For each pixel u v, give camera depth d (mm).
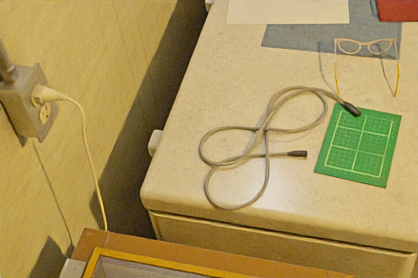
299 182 1164
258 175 1183
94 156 1323
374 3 1454
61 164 1179
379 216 1100
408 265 1145
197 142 1250
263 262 1010
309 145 1216
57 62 1111
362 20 1428
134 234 1639
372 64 1338
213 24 1473
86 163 1289
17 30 971
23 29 987
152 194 1184
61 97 946
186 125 1281
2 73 924
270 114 1262
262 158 1208
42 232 1140
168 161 1227
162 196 1179
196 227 1225
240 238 1214
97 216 1382
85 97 1243
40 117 980
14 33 964
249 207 1141
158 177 1204
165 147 1250
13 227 1038
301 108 1279
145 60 1547
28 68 955
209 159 1220
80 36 1185
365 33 1400
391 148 1188
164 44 1672
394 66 1328
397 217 1095
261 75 1350
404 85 1291
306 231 1135
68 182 1218
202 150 1236
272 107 1289
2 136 970
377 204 1116
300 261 1223
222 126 1262
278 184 1166
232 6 1507
